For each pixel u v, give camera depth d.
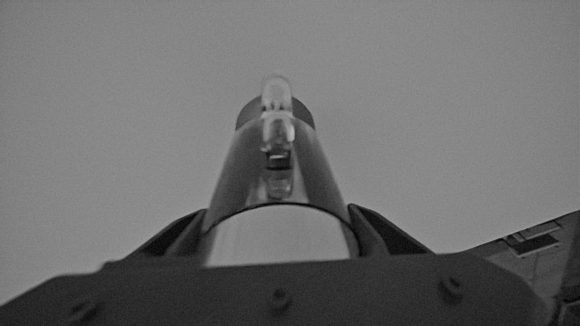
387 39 0.195
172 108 0.206
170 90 0.199
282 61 0.196
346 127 0.232
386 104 0.224
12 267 0.282
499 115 0.242
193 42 0.183
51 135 0.208
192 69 0.192
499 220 0.325
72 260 0.286
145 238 0.279
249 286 0.051
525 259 1.753
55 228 0.259
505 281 0.054
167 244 0.106
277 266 0.056
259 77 0.200
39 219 0.251
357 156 0.250
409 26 0.192
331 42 0.192
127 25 0.173
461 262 0.058
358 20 0.186
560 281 1.950
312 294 0.050
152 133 0.216
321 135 0.233
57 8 0.164
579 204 0.324
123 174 0.234
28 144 0.210
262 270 0.055
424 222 0.312
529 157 0.273
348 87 0.212
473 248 1.623
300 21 0.183
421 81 0.216
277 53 0.192
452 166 0.269
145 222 0.267
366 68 0.205
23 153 0.214
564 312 2.110
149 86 0.196
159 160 0.230
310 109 0.219
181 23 0.176
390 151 0.251
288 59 0.195
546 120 0.250
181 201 0.257
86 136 0.211
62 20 0.168
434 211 0.303
